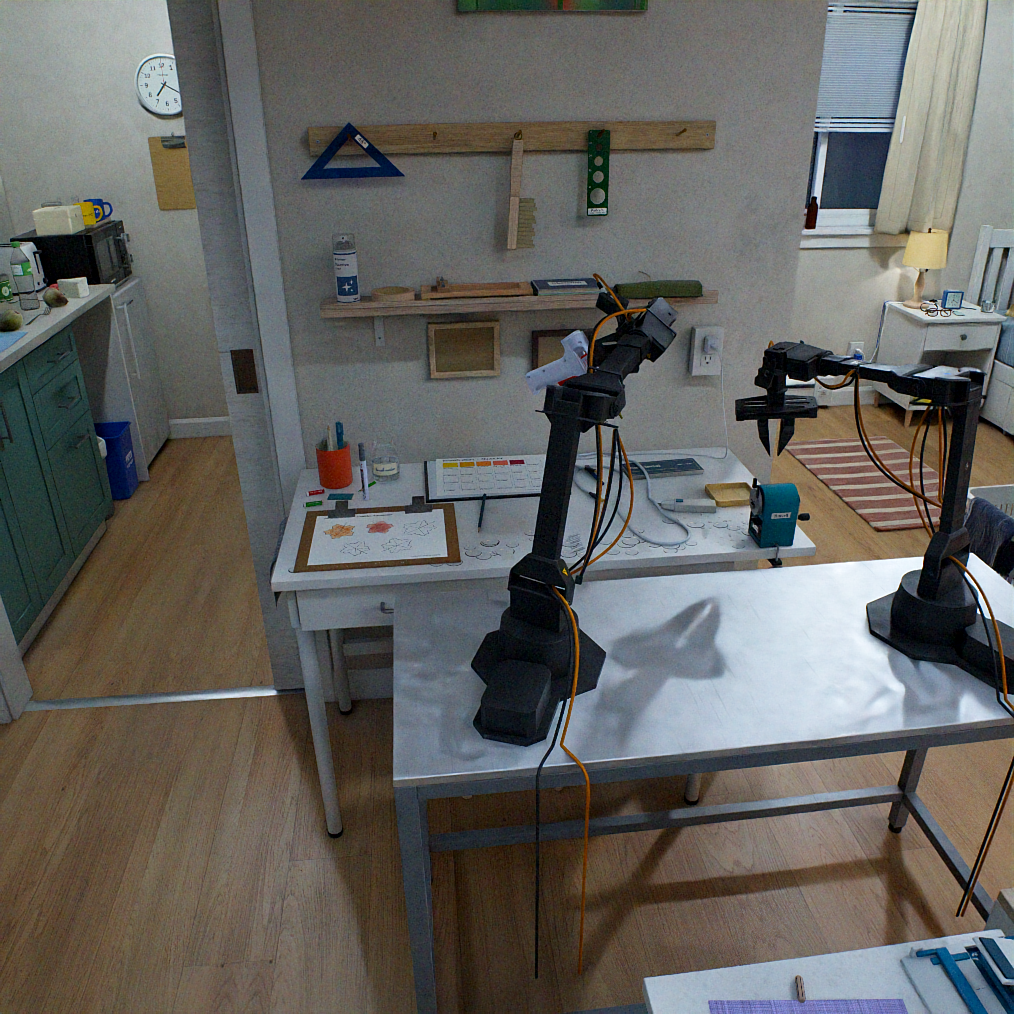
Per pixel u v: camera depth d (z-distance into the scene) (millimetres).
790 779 2149
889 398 4458
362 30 1721
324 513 1883
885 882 1855
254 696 2475
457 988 1651
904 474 3816
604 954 1715
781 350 1518
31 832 2008
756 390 2178
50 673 2576
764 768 2186
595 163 1889
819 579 1589
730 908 1808
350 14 1705
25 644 2677
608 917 1794
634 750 1186
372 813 2068
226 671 2584
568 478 1263
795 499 1687
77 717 2391
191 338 4137
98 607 2912
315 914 1807
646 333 1410
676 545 1743
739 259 2021
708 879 1878
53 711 2414
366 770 2201
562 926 1776
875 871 1883
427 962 1320
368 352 2025
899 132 3968
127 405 3697
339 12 1701
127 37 3533
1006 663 1277
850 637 1420
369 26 1719
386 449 2140
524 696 1212
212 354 4184
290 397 2036
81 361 3590
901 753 2223
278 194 1845
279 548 1883
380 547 1740
